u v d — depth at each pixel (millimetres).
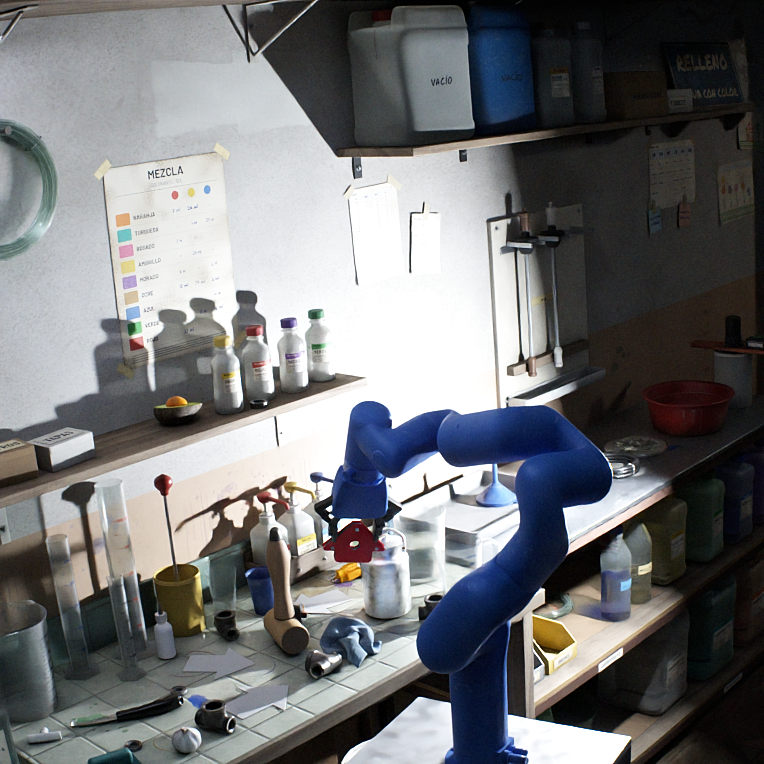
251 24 2506
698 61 3840
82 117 2248
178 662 2326
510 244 3193
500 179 3181
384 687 2201
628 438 3412
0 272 2163
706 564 3436
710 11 3920
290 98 2624
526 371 3288
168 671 2290
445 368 3106
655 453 3269
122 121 2317
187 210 2459
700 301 4040
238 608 2560
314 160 2698
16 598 2262
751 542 3555
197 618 2442
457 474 3191
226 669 2283
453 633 1825
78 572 2364
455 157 3041
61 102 2209
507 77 2830
